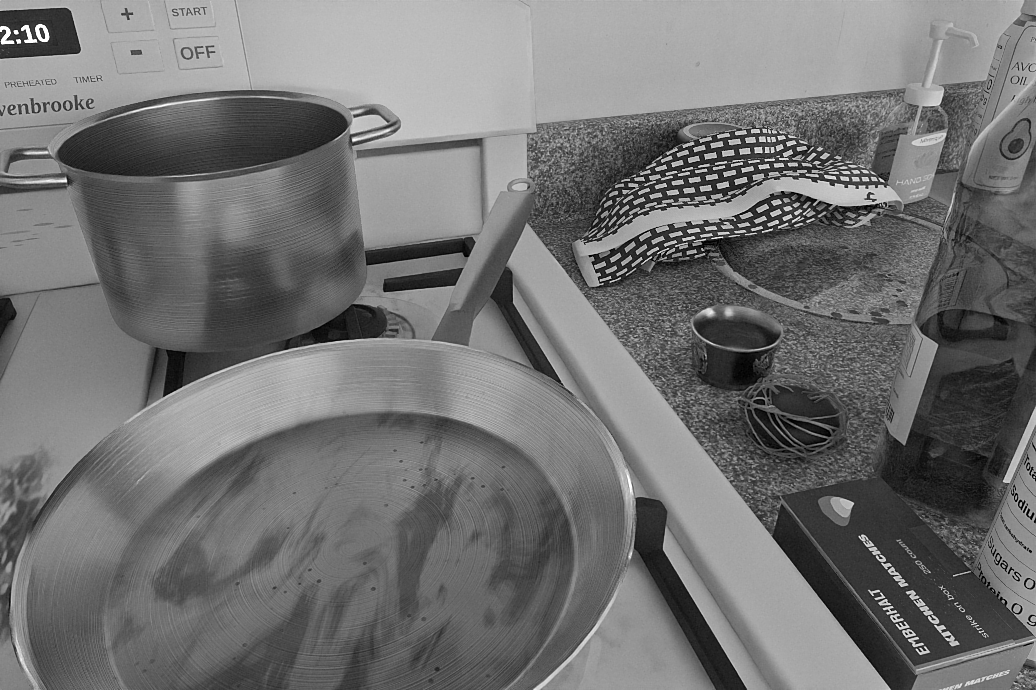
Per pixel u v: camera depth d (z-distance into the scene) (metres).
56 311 0.616
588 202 0.834
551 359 0.568
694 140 0.748
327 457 0.396
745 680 0.348
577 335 0.574
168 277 0.455
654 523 0.381
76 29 0.553
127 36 0.563
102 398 0.517
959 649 0.338
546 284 0.642
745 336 0.599
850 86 0.880
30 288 0.656
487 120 0.660
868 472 0.493
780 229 0.726
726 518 0.416
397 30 0.615
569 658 0.259
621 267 0.705
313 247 0.483
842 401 0.557
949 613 0.354
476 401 0.418
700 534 0.406
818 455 0.496
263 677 0.291
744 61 0.825
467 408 0.420
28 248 0.639
